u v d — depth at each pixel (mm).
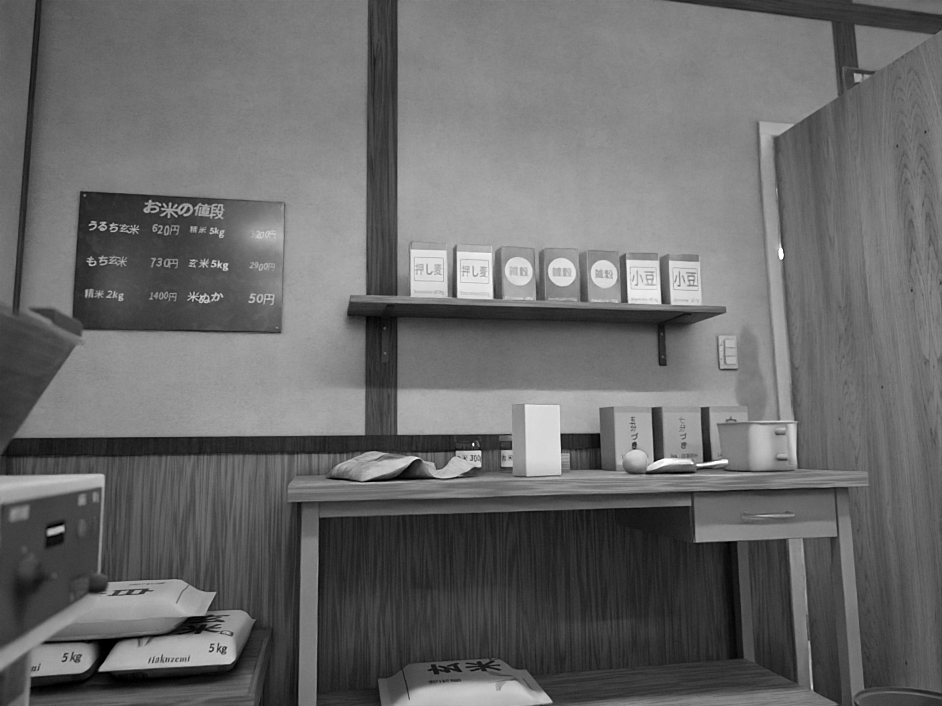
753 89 2706
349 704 1946
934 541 1981
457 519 2264
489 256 2251
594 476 1848
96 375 2105
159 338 2154
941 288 1976
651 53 2636
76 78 2206
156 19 2281
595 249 2485
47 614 976
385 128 2384
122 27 2255
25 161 2113
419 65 2443
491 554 2271
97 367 2108
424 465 1774
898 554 2098
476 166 2436
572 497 1779
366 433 2238
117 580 2044
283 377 2213
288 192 2293
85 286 2124
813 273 2468
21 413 1110
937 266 1990
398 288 2324
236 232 2235
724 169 2633
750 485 1828
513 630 2253
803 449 2499
